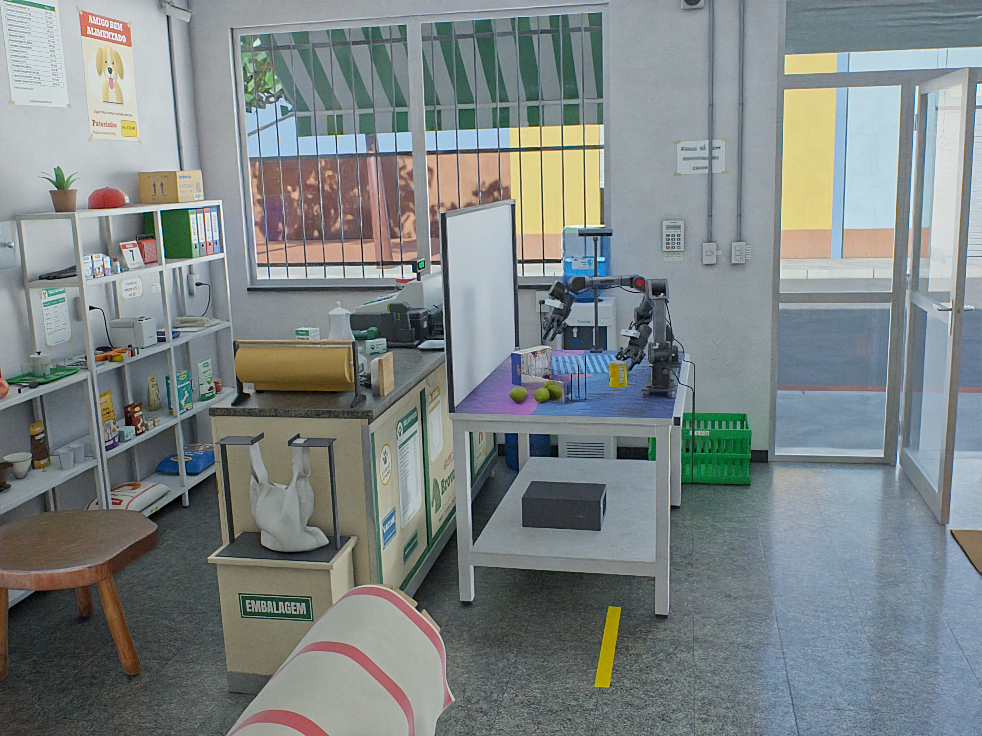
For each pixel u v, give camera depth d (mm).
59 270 4602
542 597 3980
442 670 2147
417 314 4466
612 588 4042
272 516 3167
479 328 4234
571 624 3737
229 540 3301
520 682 3327
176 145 5658
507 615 3830
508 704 3192
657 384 3950
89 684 3392
